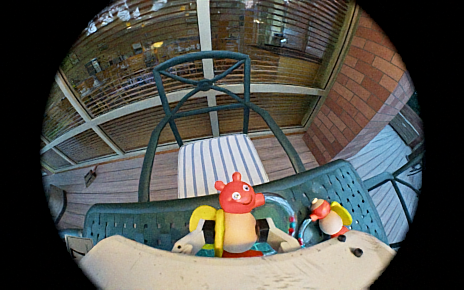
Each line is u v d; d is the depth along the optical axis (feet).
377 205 2.370
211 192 1.565
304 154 3.882
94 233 0.447
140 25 13.709
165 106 1.605
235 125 4.404
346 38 1.516
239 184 0.386
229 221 0.325
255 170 1.796
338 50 1.949
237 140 2.167
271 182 0.824
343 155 3.127
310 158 3.774
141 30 16.866
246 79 1.668
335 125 2.691
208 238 0.269
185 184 1.629
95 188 2.697
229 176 1.725
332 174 0.843
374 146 4.314
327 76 2.841
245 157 1.935
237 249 0.284
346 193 0.724
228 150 2.015
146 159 1.143
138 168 3.399
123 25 10.981
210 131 4.320
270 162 3.673
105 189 2.757
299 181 0.817
